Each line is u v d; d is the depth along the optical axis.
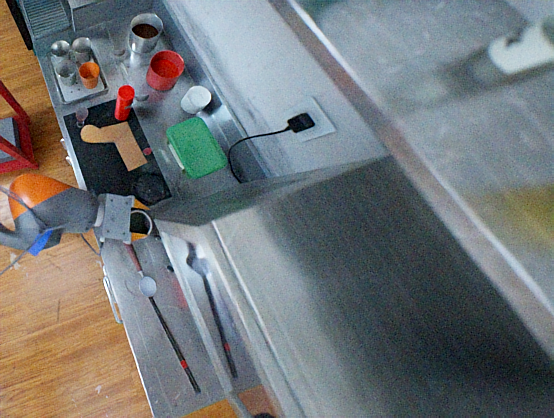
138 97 0.804
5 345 1.336
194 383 0.582
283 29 0.497
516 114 0.213
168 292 0.652
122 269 0.676
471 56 0.229
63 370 1.285
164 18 0.904
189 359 0.603
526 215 0.188
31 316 1.374
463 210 0.194
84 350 1.308
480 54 0.223
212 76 0.773
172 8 0.864
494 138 0.208
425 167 0.208
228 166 0.751
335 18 0.257
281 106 0.563
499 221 0.188
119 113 0.765
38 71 1.908
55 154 1.678
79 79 0.884
